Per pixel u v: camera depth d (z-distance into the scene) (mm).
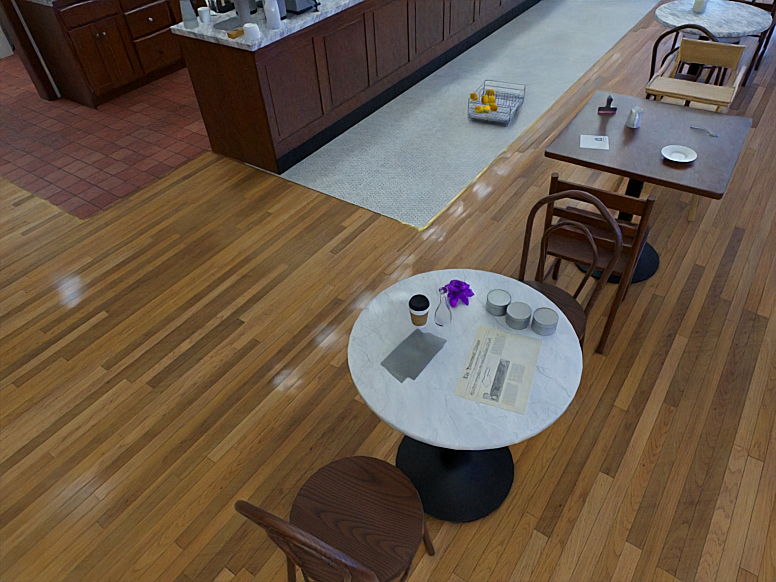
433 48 4961
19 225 3646
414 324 1720
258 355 2685
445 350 1663
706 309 2738
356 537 1560
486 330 1707
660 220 3288
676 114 2681
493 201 3534
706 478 2098
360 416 2393
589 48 5349
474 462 2150
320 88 3928
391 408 1520
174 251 3340
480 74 5038
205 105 3946
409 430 1466
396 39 4462
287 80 3642
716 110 2917
